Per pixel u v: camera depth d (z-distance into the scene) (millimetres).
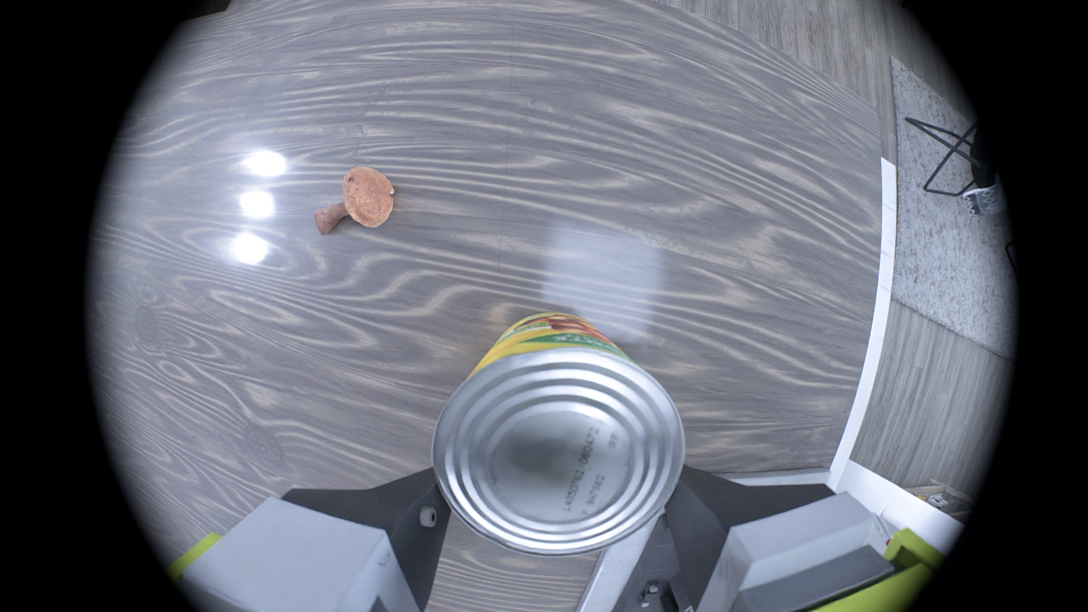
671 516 89
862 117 178
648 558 174
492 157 179
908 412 1177
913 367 1156
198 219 175
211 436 189
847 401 196
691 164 181
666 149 180
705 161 181
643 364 189
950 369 1170
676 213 183
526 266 184
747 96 177
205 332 182
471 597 202
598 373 86
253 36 163
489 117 177
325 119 174
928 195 1067
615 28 173
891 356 1145
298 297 183
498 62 174
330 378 187
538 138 179
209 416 188
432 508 76
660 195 182
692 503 75
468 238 182
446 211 181
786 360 191
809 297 188
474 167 180
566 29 173
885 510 741
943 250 1088
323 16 165
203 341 183
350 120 175
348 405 188
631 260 185
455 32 171
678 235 184
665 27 173
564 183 181
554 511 89
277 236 179
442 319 185
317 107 173
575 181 181
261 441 190
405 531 63
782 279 187
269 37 164
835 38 1015
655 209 183
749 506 61
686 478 88
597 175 181
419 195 180
